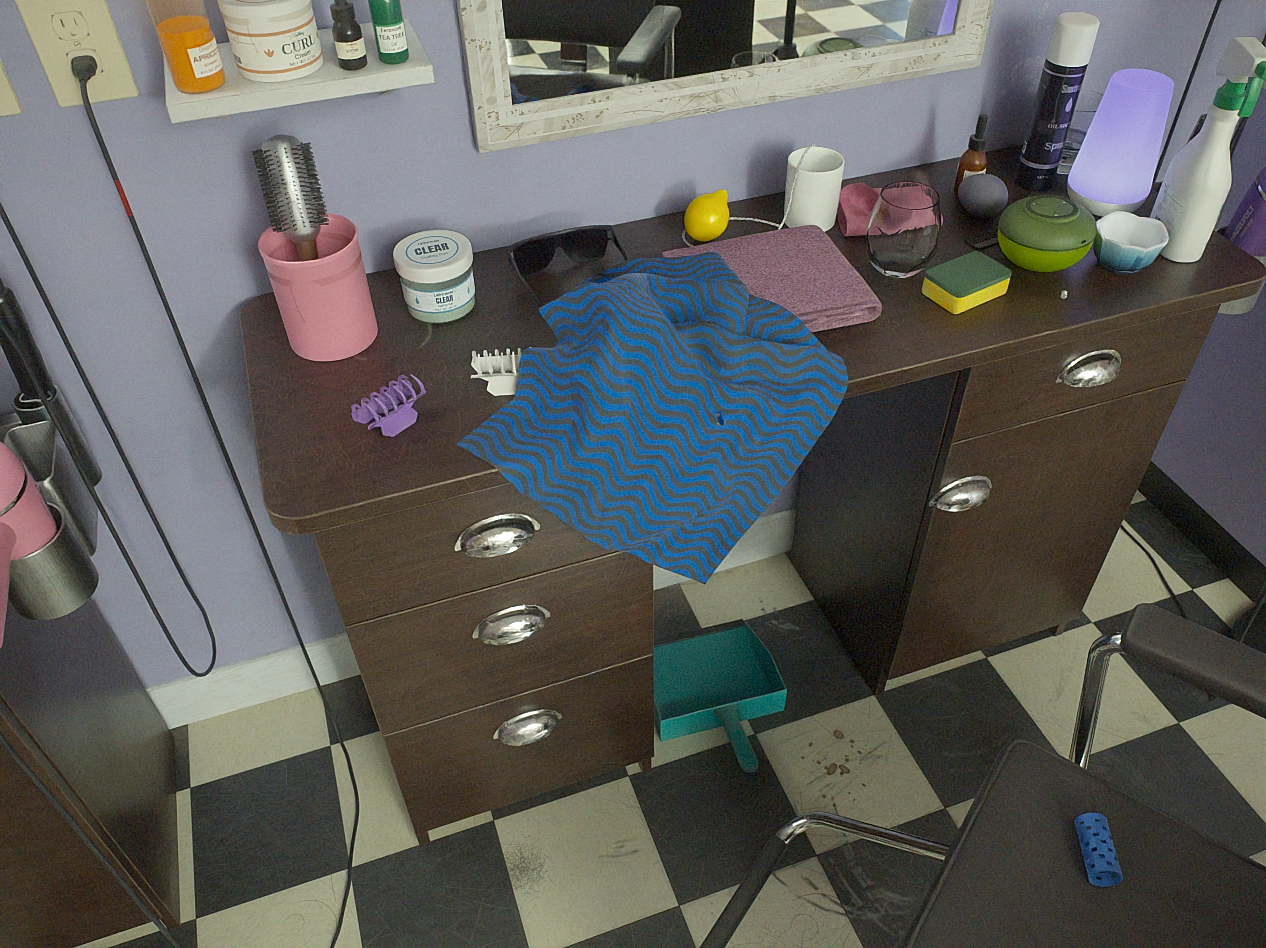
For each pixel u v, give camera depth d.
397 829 1.670
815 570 1.963
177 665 1.740
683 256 1.329
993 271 1.296
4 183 1.154
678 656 1.907
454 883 1.603
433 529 1.167
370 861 1.631
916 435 1.472
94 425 1.390
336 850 1.645
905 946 1.017
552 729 1.481
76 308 1.276
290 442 1.129
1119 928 1.017
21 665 1.211
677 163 1.432
